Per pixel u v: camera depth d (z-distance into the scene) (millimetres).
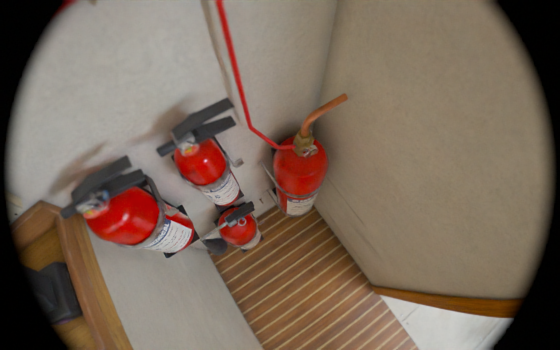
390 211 638
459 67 281
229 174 506
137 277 511
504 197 314
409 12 297
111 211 355
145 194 423
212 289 952
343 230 1099
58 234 366
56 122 279
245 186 849
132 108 340
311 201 826
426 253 583
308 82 555
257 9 328
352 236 1032
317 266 1205
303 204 809
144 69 304
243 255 1233
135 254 563
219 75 389
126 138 377
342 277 1182
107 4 215
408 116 408
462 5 232
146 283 531
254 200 1042
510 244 337
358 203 793
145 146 418
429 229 523
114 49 259
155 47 289
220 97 432
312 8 382
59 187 362
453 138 348
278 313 1125
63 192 376
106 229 353
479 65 256
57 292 314
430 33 290
